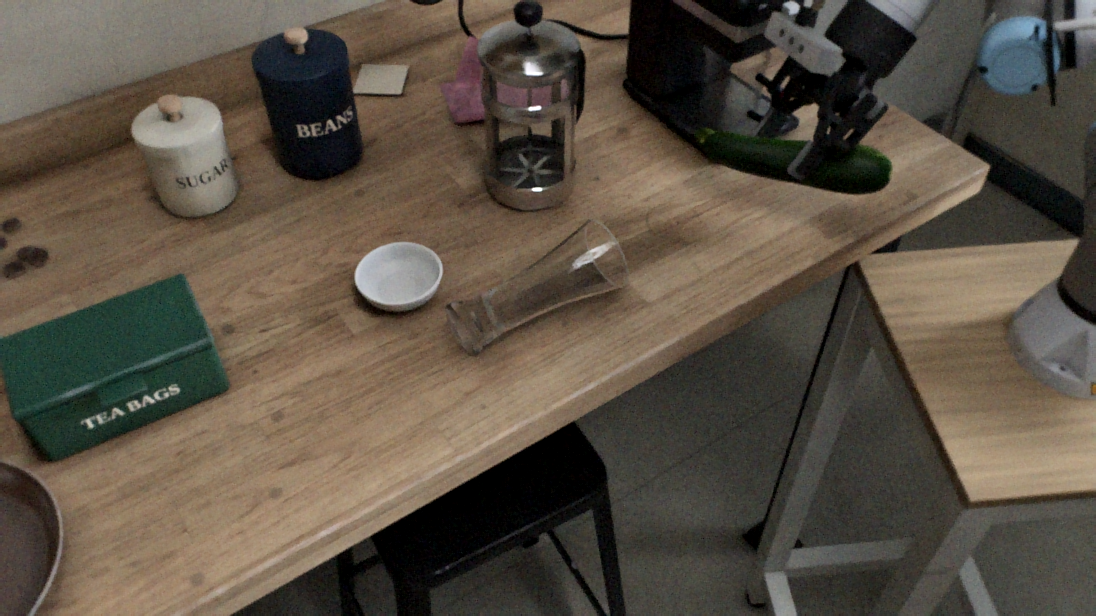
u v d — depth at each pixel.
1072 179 2.263
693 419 1.928
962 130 2.390
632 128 1.114
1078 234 2.296
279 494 0.771
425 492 0.795
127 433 0.813
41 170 1.059
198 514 0.759
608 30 1.264
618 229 0.992
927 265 1.058
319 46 0.988
